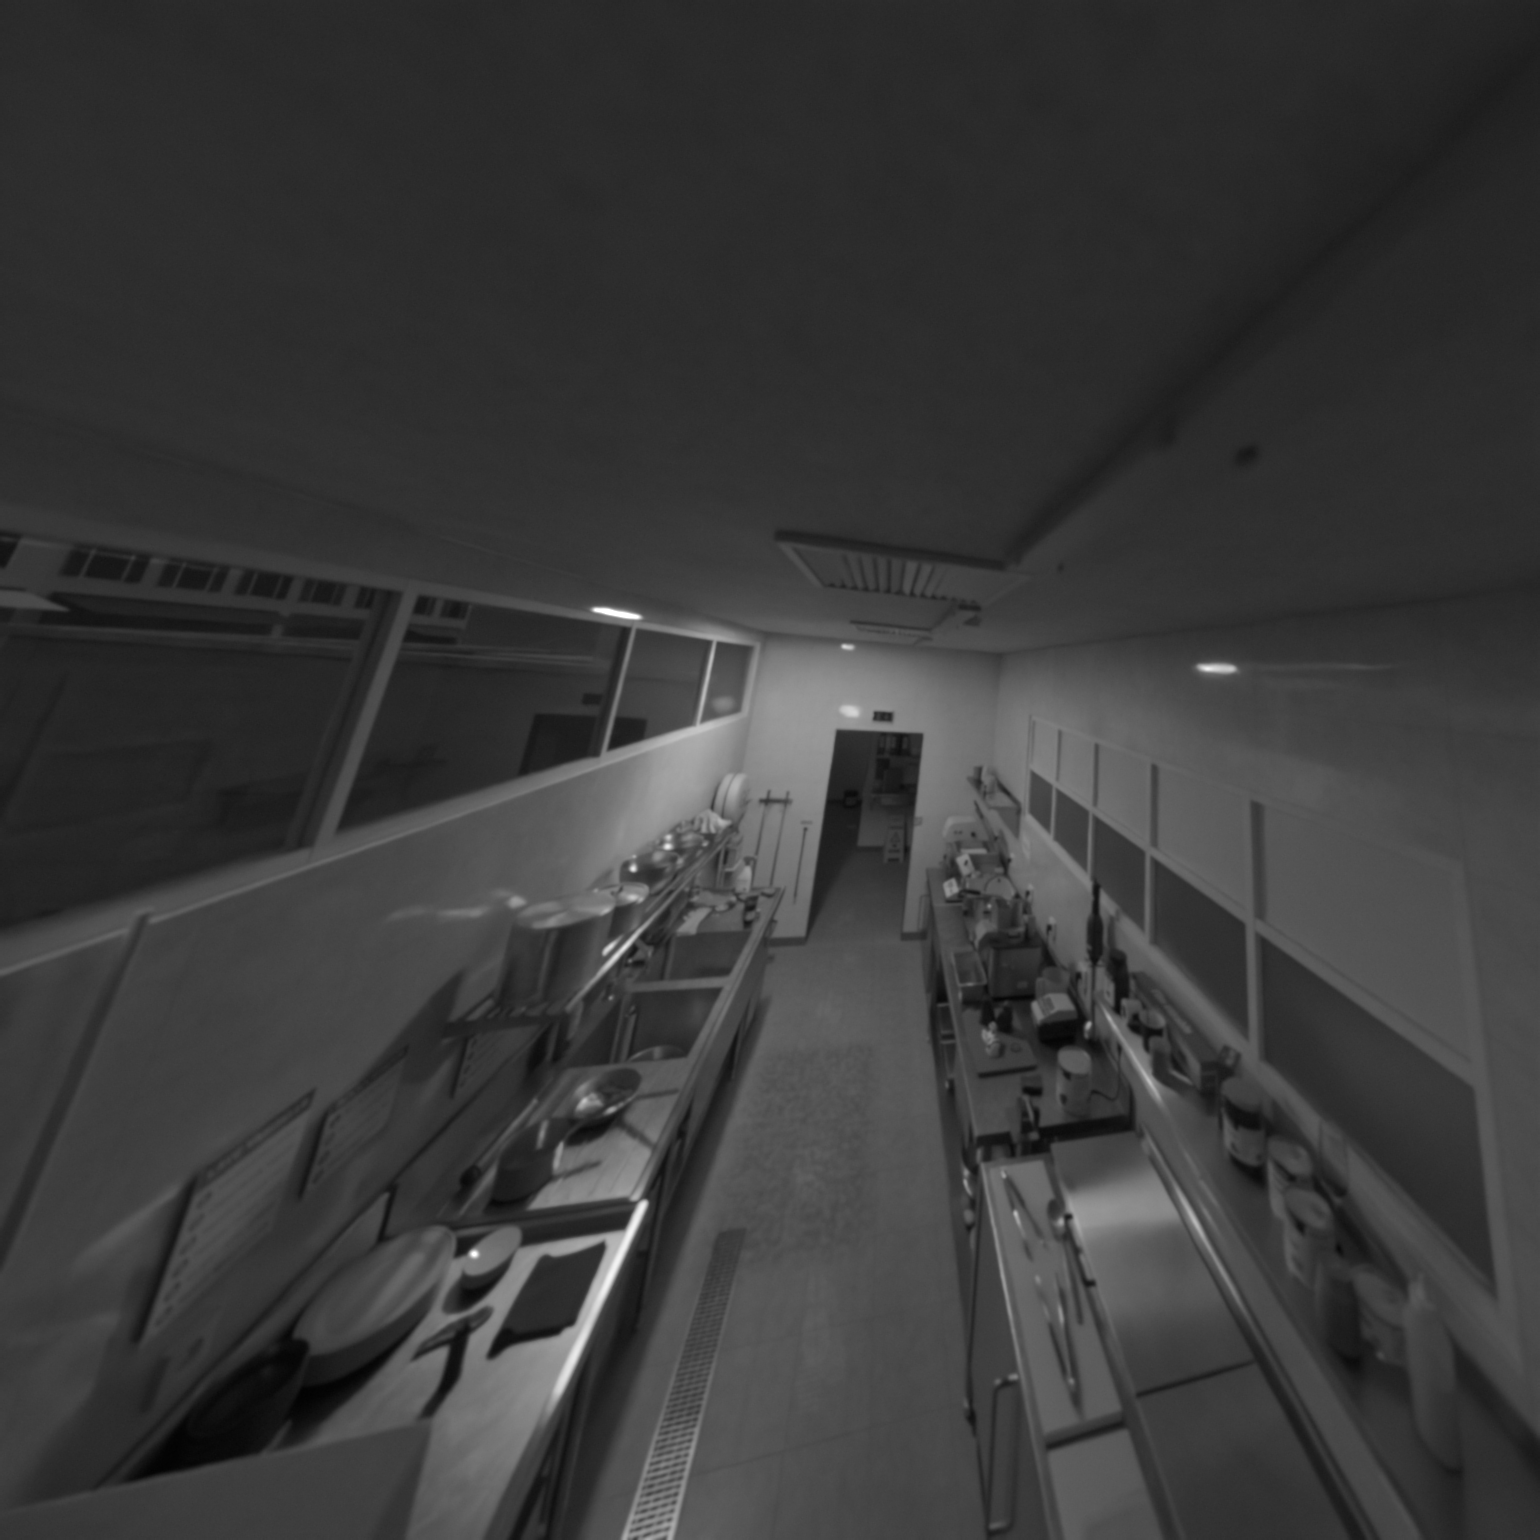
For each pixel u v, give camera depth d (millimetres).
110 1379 907
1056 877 3147
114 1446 923
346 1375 1152
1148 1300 1372
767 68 214
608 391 498
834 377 441
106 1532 627
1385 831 1182
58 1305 832
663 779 2954
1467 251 235
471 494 909
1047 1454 1119
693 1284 2037
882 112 227
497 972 1769
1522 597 979
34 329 470
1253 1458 1103
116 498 785
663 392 491
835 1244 2218
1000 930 2795
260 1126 1083
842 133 237
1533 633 956
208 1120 1001
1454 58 192
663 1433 1648
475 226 309
